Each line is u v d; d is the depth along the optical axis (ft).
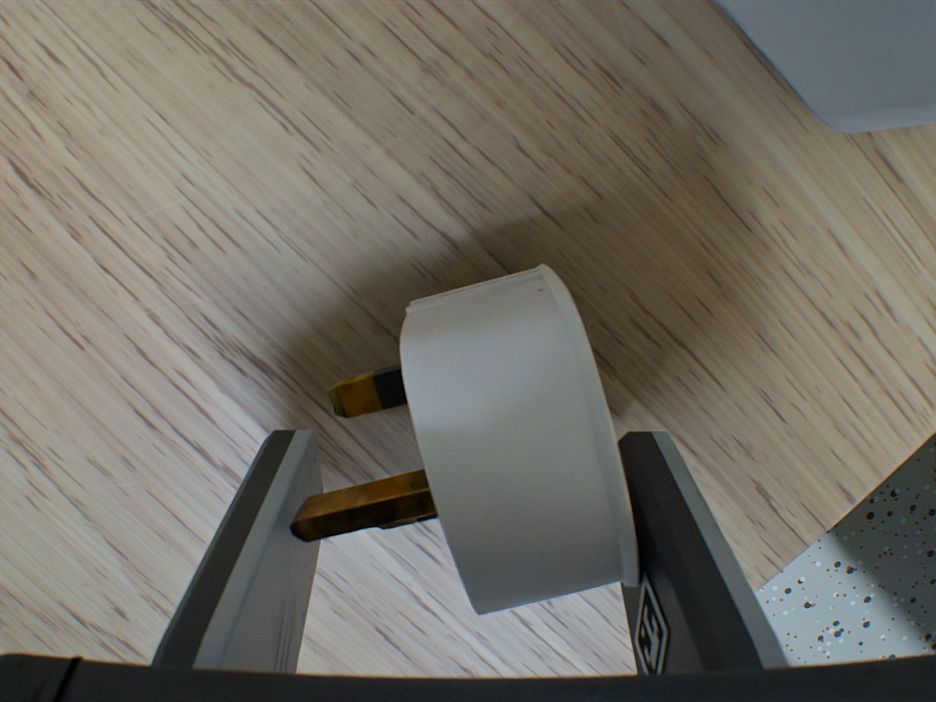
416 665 0.522
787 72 0.370
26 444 0.480
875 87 0.309
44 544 0.500
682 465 0.354
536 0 0.409
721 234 0.444
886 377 0.467
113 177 0.434
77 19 0.409
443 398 0.292
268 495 0.325
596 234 0.444
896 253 0.446
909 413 0.473
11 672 0.179
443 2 0.409
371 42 0.415
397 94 0.423
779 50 0.358
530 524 0.296
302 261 0.448
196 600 0.257
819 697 0.178
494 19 0.412
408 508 0.316
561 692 0.183
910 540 3.145
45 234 0.443
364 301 0.455
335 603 0.509
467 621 0.513
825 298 0.453
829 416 0.474
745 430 0.476
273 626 0.298
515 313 0.309
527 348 0.293
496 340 0.298
